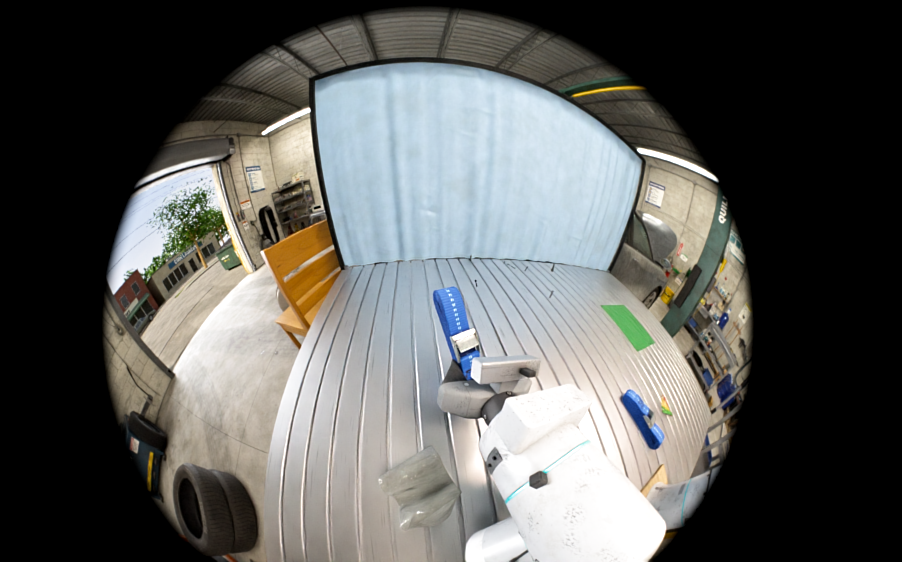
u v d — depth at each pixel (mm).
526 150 438
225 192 1400
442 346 449
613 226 640
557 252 817
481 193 609
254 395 956
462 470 246
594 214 610
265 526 101
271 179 2661
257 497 430
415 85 236
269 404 929
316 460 244
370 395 355
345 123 327
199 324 1655
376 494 213
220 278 3424
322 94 191
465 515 184
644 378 302
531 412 109
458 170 534
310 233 658
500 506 188
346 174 491
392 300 592
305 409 319
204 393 828
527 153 448
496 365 178
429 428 306
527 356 204
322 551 106
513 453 106
